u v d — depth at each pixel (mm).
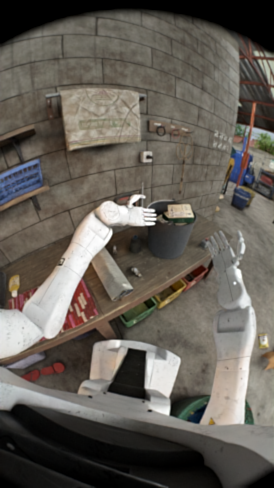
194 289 1416
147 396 247
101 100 409
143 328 1172
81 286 733
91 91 350
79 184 831
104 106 441
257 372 722
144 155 863
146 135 786
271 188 3842
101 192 958
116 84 424
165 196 1306
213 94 604
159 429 56
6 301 658
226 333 242
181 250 821
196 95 602
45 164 623
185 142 955
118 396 200
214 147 1122
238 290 266
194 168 1225
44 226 884
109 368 660
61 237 1022
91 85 382
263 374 686
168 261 847
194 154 1093
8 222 699
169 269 805
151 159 911
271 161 3180
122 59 274
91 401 100
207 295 1354
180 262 839
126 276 782
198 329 1123
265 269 1527
